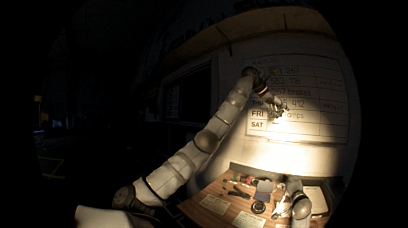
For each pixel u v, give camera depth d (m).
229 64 0.795
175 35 1.550
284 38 0.355
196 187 1.132
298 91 0.386
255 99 0.641
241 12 0.342
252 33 0.542
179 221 0.768
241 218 0.253
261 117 0.613
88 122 4.686
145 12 2.318
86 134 3.502
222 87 0.868
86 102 4.790
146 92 2.572
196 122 1.182
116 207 0.101
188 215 0.303
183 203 0.385
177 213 0.913
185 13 1.352
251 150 0.679
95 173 1.108
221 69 0.863
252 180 0.536
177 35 1.485
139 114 3.321
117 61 6.017
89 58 3.432
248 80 0.272
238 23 0.470
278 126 0.518
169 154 1.578
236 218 0.260
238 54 0.714
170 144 1.536
